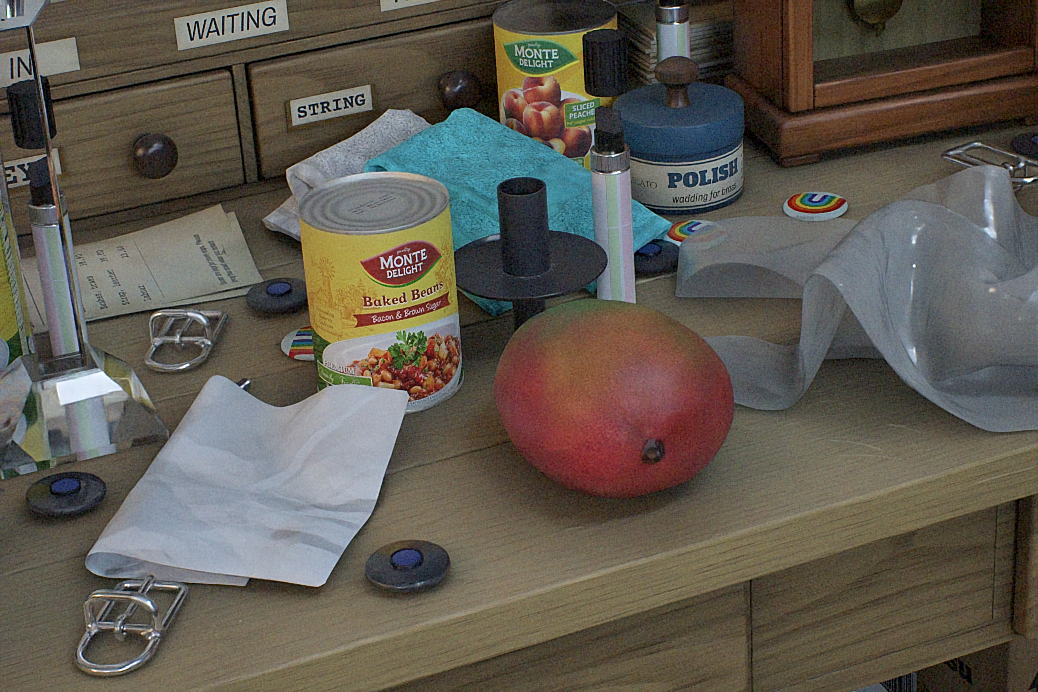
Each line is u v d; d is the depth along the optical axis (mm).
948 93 1395
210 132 1367
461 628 967
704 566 1009
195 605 982
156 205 1377
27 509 1066
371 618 965
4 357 1165
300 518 1021
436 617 962
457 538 1019
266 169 1392
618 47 1152
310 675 945
